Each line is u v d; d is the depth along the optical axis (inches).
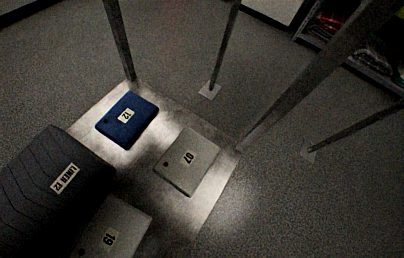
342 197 31.90
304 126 39.59
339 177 34.07
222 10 62.12
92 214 19.05
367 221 29.95
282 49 54.44
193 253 24.70
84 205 18.10
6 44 40.84
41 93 34.80
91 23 48.96
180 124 26.62
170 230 19.44
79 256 15.94
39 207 15.96
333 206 30.78
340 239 27.83
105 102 26.82
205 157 23.31
